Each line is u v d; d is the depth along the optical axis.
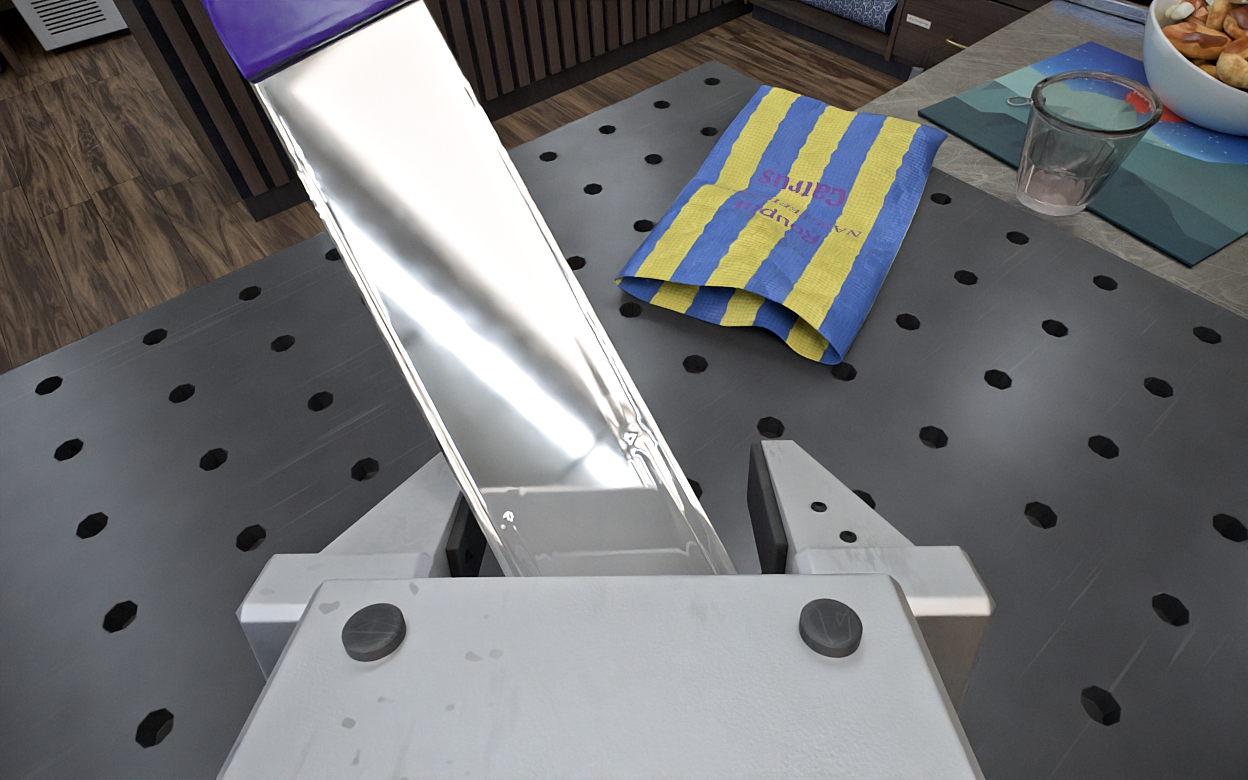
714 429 0.315
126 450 0.319
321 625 0.070
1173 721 0.230
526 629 0.069
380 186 0.115
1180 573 0.263
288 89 0.116
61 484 0.308
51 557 0.285
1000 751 0.226
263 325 0.371
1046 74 0.732
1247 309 0.501
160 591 0.273
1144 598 0.257
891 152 0.425
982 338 0.346
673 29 2.534
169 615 0.267
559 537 0.113
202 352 0.359
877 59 2.373
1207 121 0.629
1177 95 0.631
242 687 0.248
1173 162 0.619
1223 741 0.226
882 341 0.347
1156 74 0.645
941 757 0.057
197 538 0.288
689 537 0.114
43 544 0.289
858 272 0.362
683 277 0.351
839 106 2.244
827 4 2.459
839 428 0.313
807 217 0.407
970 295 0.366
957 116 0.683
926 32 2.139
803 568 0.093
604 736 0.059
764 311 0.346
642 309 0.368
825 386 0.329
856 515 0.106
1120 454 0.299
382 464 0.309
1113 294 0.363
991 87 0.718
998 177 0.618
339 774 0.057
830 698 0.062
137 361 0.357
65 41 2.690
